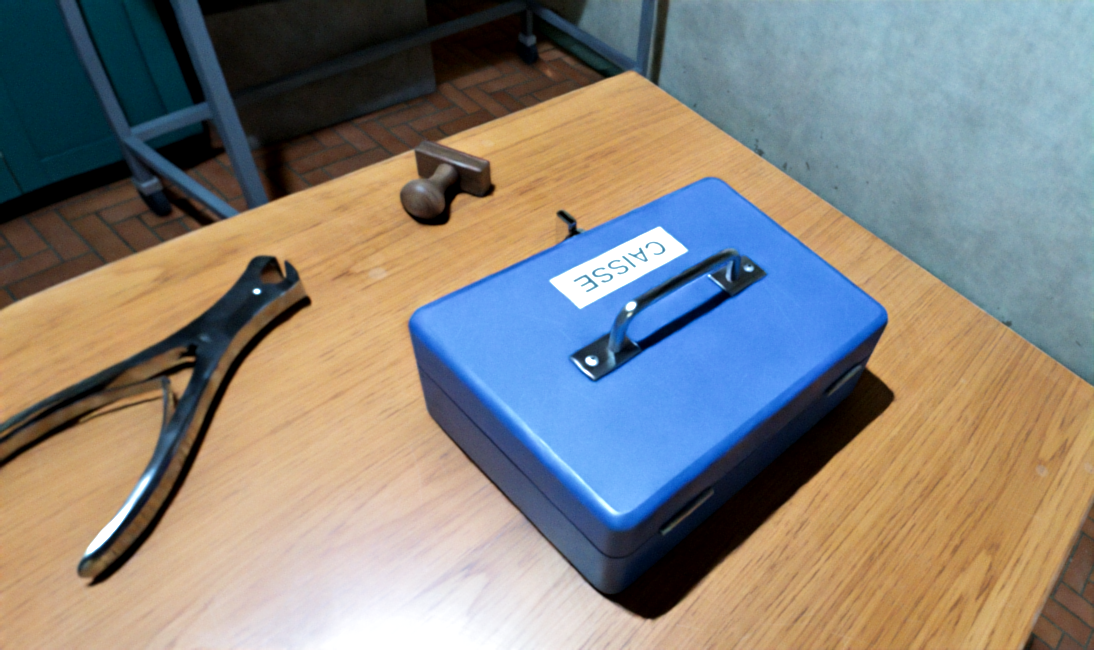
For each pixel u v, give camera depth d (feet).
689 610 1.391
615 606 1.356
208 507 1.260
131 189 5.200
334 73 5.694
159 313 1.457
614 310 1.412
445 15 7.644
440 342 1.259
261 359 1.459
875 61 6.182
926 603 1.541
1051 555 1.710
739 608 1.421
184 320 1.463
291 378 1.452
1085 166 5.660
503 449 1.277
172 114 4.878
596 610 1.342
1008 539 1.704
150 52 4.750
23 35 4.101
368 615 1.228
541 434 1.203
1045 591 1.644
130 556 1.179
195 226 5.163
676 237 1.589
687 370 1.371
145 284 1.487
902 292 2.151
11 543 1.135
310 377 1.465
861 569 1.549
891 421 1.829
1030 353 2.143
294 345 1.499
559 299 1.390
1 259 4.576
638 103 2.373
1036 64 5.452
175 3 3.282
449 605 1.275
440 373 1.286
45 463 1.225
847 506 1.637
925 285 2.202
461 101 6.843
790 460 1.671
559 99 2.269
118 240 4.915
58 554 1.148
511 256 1.815
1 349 1.318
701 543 1.483
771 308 1.535
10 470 1.200
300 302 1.565
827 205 2.314
